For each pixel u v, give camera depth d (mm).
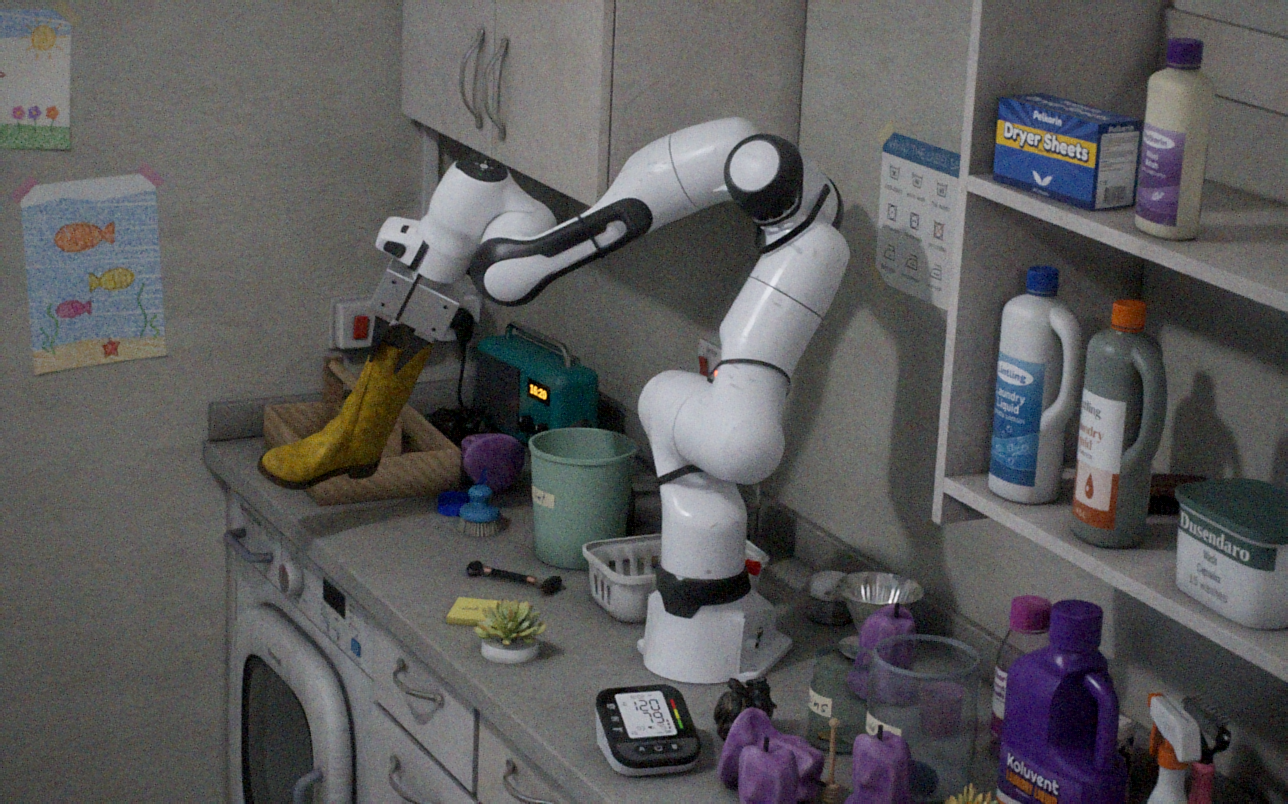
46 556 4458
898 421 3851
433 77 4354
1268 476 3164
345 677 4154
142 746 4634
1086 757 3149
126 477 4483
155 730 4637
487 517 4129
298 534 4155
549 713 3520
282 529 4216
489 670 3646
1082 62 3198
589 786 3326
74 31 4235
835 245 3565
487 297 3734
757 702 3447
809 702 3452
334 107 4466
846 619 3857
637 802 3281
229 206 4431
